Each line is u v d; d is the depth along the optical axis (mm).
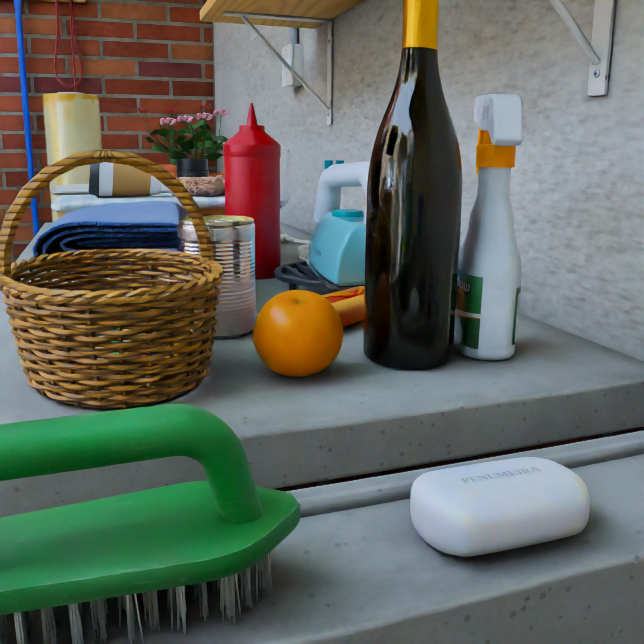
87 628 245
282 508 267
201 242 519
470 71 800
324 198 885
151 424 237
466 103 815
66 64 2320
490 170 534
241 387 484
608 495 347
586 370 528
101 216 694
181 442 238
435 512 287
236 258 596
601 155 601
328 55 1261
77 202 900
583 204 629
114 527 251
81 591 221
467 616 268
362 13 1104
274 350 480
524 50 696
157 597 264
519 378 508
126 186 979
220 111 1920
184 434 238
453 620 265
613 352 577
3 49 2240
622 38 564
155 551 236
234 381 497
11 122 2305
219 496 253
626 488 354
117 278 580
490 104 512
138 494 276
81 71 2314
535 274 710
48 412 433
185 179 1007
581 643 296
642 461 386
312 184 1436
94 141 1490
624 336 591
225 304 601
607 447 390
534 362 548
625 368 534
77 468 228
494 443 473
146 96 2437
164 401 453
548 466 317
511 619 277
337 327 492
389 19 1006
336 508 331
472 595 268
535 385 493
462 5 805
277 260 910
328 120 1288
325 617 254
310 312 480
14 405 444
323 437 425
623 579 295
